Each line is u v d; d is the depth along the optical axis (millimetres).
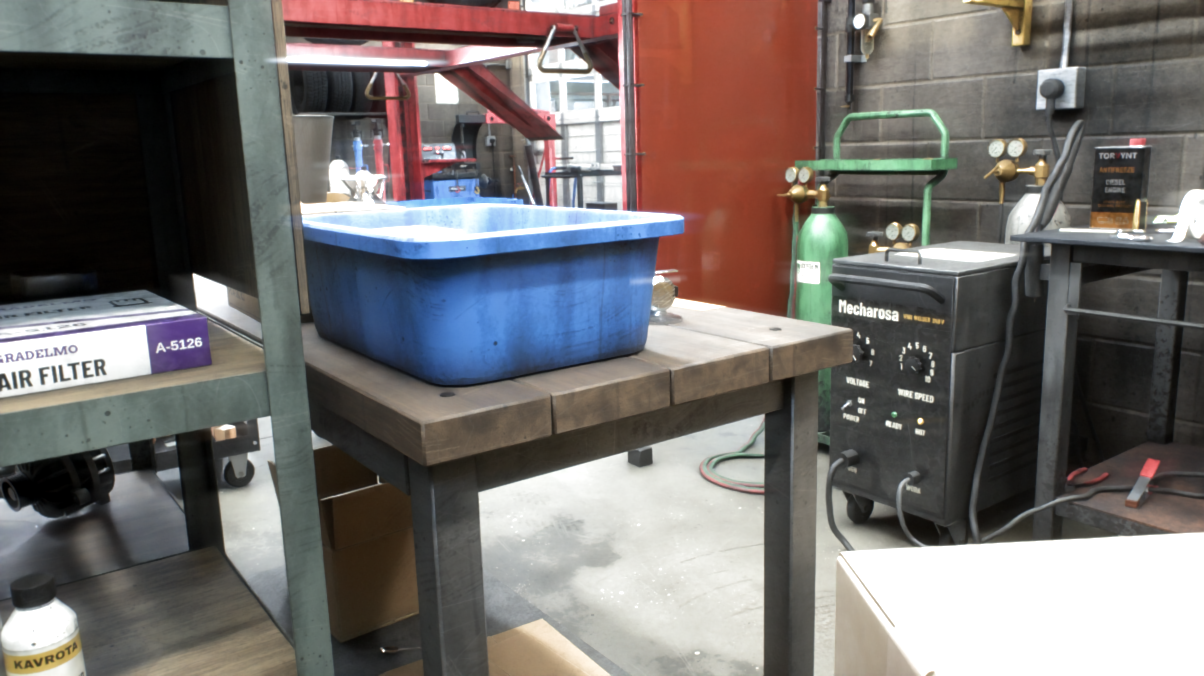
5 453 766
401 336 922
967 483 2308
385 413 837
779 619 1187
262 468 3235
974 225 3062
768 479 1168
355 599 1683
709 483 2964
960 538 2360
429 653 890
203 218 1167
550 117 8777
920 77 3150
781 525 1160
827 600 2185
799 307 3230
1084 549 1253
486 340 878
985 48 2945
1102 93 2674
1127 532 2042
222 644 1077
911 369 2265
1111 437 2790
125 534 1453
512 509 2798
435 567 850
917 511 2343
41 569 1336
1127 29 2596
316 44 5559
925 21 3108
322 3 3891
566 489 2949
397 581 1735
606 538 2570
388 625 1737
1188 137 2509
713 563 2396
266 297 873
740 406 1080
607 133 9982
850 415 2472
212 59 1005
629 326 982
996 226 2998
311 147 1660
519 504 2836
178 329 898
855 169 3109
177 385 839
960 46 3014
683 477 3025
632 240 957
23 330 866
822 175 3522
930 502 2301
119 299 1045
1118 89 2637
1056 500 2132
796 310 3263
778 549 1170
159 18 790
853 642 1207
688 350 1014
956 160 2948
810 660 1207
